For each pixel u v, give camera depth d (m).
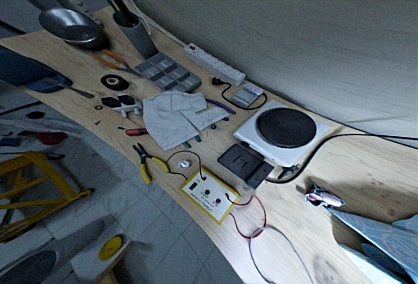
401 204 0.295
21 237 1.065
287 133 0.267
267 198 0.293
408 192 0.302
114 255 1.000
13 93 1.272
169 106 0.361
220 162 0.294
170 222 1.035
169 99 0.358
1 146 1.259
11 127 1.332
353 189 0.301
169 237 1.010
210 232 0.275
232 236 0.273
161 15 0.465
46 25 0.427
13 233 0.962
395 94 0.263
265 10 0.264
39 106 1.405
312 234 0.275
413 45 0.216
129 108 0.359
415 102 0.264
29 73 0.376
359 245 0.274
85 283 0.977
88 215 1.076
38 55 0.436
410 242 0.239
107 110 0.380
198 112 0.338
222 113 0.352
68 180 1.164
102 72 0.425
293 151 0.269
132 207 1.077
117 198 1.102
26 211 1.109
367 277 0.264
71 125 1.260
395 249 0.233
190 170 0.316
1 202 1.137
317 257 0.266
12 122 1.241
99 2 0.723
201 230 1.015
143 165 0.311
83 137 1.292
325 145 0.334
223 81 0.414
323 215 0.285
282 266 0.262
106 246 1.006
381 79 0.253
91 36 0.450
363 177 0.309
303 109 0.371
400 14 0.204
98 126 0.362
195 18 0.376
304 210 0.286
